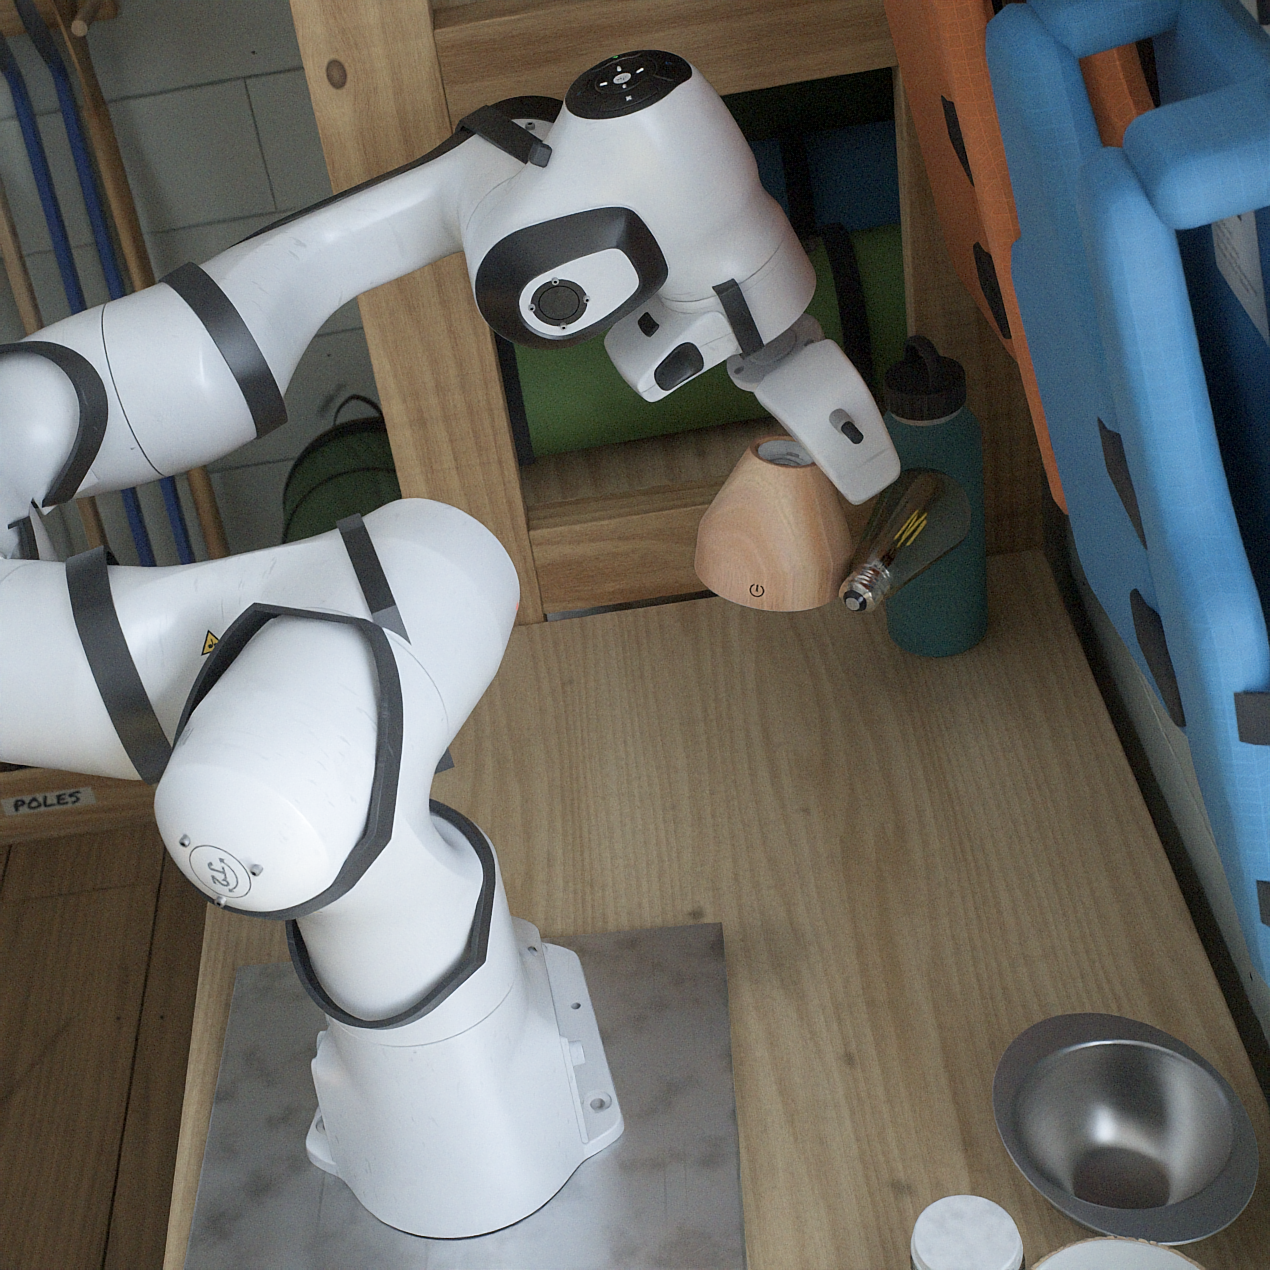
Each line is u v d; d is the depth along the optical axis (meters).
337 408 2.853
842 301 1.592
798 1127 1.234
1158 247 0.740
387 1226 1.208
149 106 2.670
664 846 1.442
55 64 2.573
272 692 0.976
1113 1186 1.160
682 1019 1.293
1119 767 1.425
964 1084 1.238
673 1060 1.269
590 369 1.613
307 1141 1.256
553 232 1.198
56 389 1.242
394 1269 1.184
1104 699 1.596
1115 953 1.297
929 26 1.188
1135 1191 1.155
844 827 1.426
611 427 1.643
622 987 1.323
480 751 1.556
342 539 1.069
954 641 1.536
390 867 1.014
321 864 0.960
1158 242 0.740
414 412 1.564
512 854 1.462
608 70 1.197
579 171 1.189
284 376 1.287
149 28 2.611
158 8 2.596
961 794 1.431
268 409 1.267
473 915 1.093
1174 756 1.399
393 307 1.512
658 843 1.445
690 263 1.225
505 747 1.555
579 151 1.184
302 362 2.889
